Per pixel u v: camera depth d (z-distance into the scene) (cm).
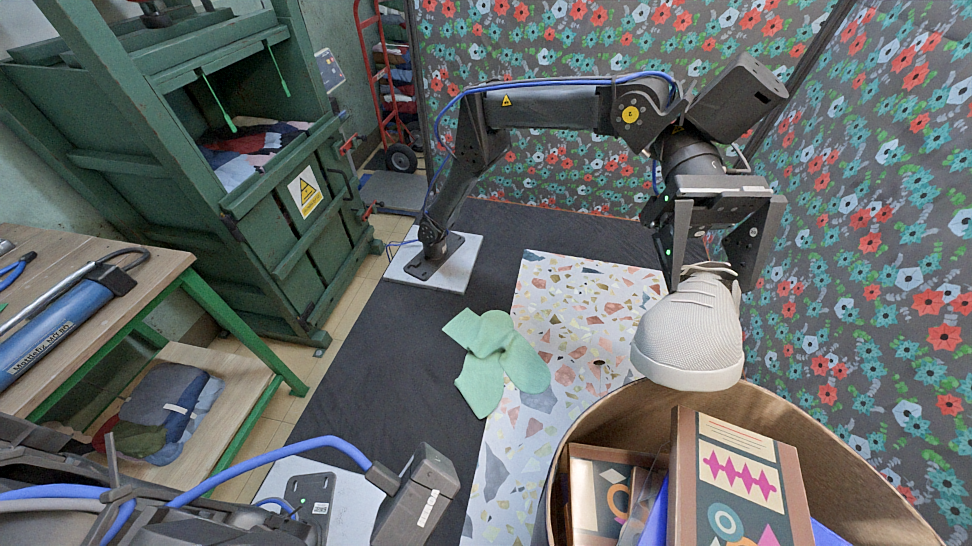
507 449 58.0
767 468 30.7
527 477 55.2
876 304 44.1
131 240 115.3
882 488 28.9
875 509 29.9
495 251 91.1
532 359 69.1
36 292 72.3
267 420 132.4
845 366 46.8
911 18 46.2
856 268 47.7
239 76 127.5
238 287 133.5
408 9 72.1
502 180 100.2
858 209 49.1
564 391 64.9
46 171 94.9
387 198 217.0
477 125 49.9
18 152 89.2
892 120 46.3
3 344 57.4
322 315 153.7
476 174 57.9
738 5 61.0
